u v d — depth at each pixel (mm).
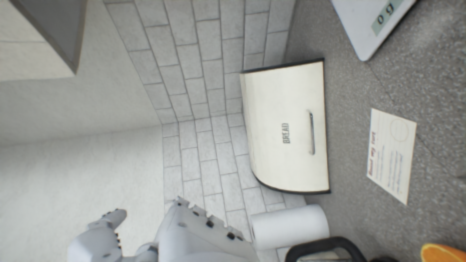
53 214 994
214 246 158
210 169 1060
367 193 565
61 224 973
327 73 652
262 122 766
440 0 365
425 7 381
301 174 739
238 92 1083
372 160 526
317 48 687
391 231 515
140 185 1039
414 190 438
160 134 1166
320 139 707
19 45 423
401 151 446
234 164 1069
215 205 981
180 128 1175
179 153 1105
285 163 750
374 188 538
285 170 757
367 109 516
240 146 1114
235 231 243
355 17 486
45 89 921
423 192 423
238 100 1129
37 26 409
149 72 916
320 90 676
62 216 988
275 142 749
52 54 438
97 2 703
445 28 359
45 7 441
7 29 404
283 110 708
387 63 448
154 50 843
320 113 690
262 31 851
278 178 779
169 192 1014
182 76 957
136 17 744
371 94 498
